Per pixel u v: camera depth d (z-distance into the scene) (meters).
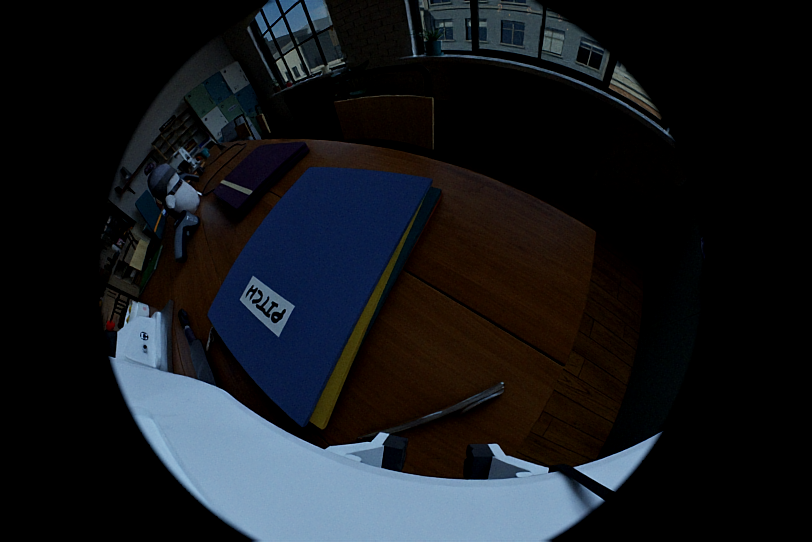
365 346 0.172
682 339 0.267
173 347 0.210
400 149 1.582
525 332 0.152
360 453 0.053
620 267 0.790
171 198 0.326
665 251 0.523
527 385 0.132
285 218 0.228
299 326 0.159
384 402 0.147
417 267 0.198
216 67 1.302
